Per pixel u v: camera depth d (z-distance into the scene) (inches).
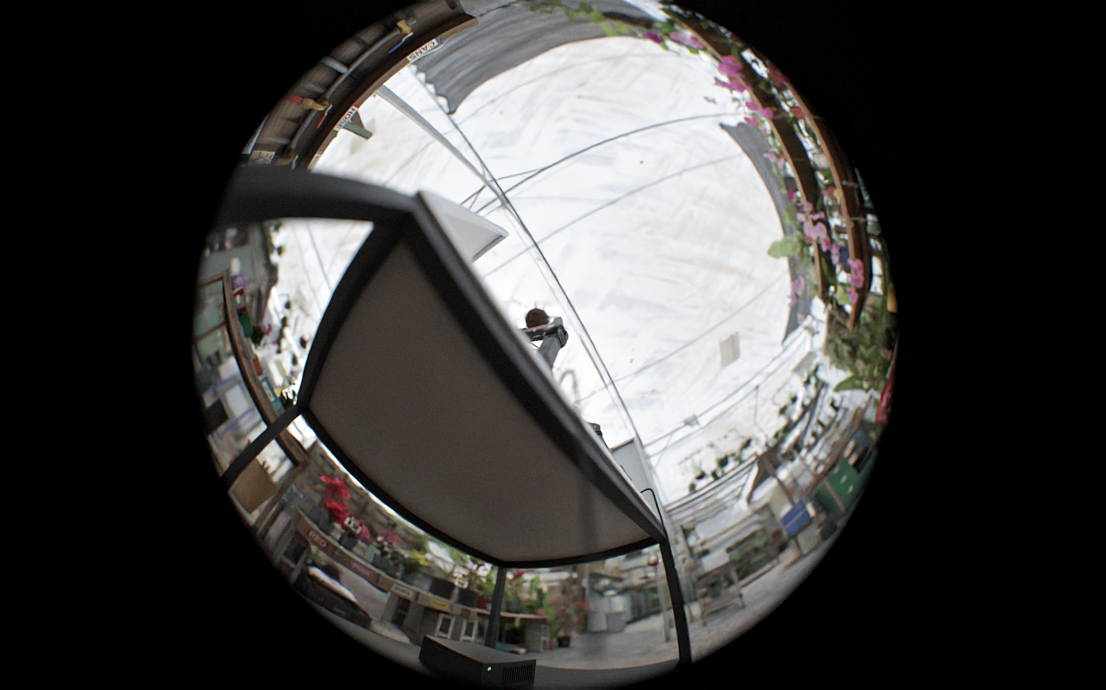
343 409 17.26
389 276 11.94
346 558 14.26
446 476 18.83
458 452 17.04
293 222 3.16
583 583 88.48
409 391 15.02
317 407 18.35
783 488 65.85
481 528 23.85
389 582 17.50
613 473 16.17
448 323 12.85
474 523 23.28
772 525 78.43
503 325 12.60
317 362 13.46
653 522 19.64
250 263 50.16
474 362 13.67
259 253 59.92
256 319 74.08
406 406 15.64
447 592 34.67
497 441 16.06
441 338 13.23
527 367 12.51
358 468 22.02
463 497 20.26
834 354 30.60
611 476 15.22
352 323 13.33
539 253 100.63
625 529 22.28
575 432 13.67
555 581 169.95
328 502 23.60
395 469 19.97
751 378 115.06
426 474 19.24
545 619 35.89
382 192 6.77
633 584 126.42
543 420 12.91
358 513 125.53
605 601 75.02
